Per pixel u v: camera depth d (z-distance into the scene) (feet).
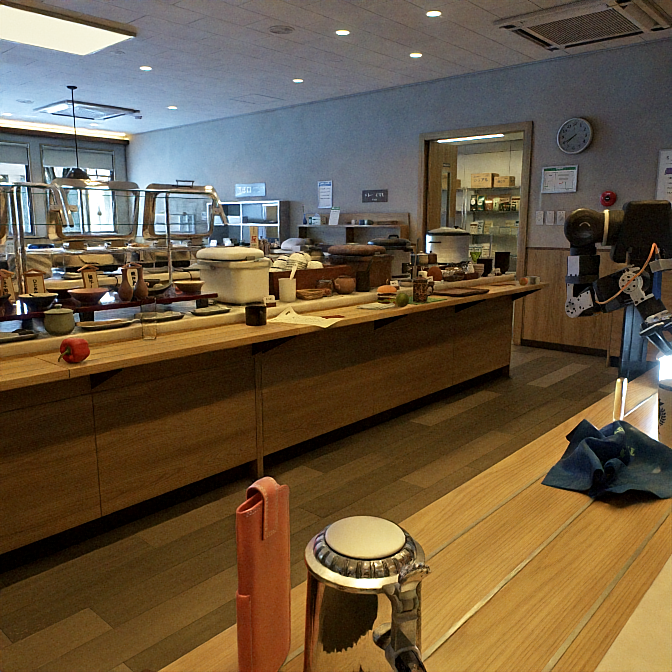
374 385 11.297
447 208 22.221
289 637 1.831
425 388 12.623
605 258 17.363
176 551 7.312
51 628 5.928
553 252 18.341
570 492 2.907
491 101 19.002
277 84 20.907
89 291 8.010
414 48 16.561
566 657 1.807
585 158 17.358
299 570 6.913
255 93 22.375
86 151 31.782
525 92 18.251
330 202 23.991
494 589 2.135
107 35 15.142
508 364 15.399
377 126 22.014
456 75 19.624
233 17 14.043
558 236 18.175
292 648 1.845
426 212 21.357
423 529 2.558
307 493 8.871
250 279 9.306
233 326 8.458
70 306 7.495
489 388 14.449
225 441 8.789
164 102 24.061
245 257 9.375
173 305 9.390
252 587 1.571
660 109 15.937
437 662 1.786
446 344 13.036
